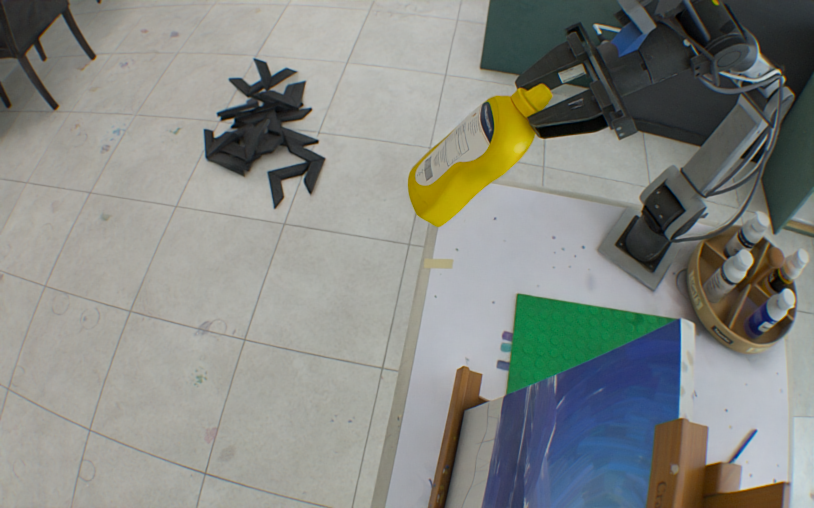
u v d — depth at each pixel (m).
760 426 0.744
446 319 0.857
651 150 2.040
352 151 2.004
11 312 1.627
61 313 1.636
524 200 0.980
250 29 2.428
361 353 1.597
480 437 0.629
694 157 0.740
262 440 1.452
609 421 0.403
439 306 0.869
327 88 2.187
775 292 0.827
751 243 0.818
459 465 0.653
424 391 0.795
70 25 2.149
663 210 0.794
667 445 0.303
